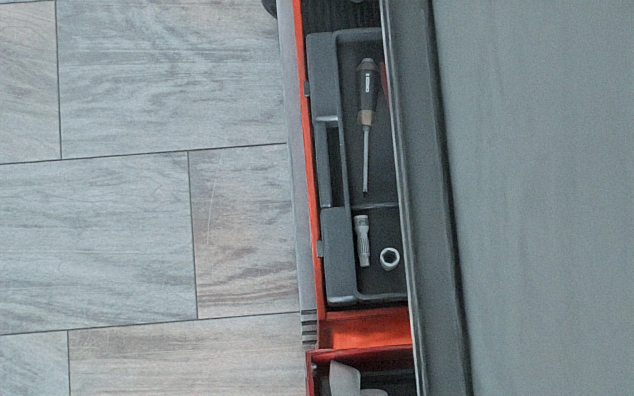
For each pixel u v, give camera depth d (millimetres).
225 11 3377
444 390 1093
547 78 703
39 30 3361
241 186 3271
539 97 728
